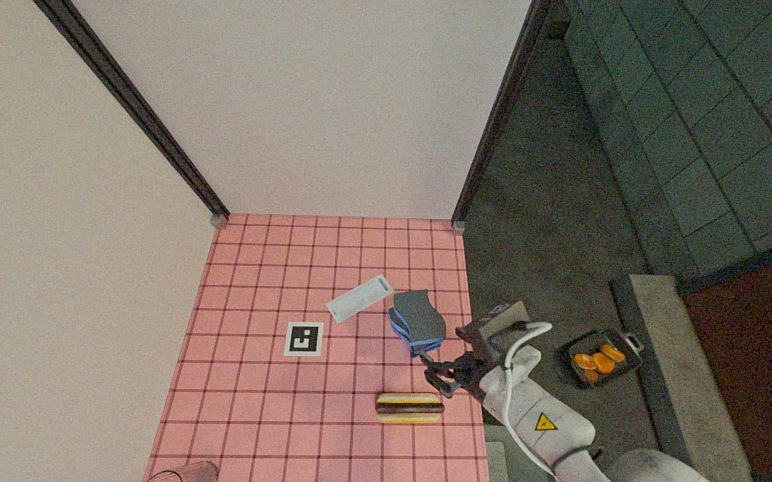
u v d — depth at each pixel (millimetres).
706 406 1143
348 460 489
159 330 497
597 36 1964
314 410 518
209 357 548
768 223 1057
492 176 1744
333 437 502
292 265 630
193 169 545
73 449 361
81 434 370
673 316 1290
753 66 1114
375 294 610
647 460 228
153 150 477
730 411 1131
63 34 338
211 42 364
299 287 611
